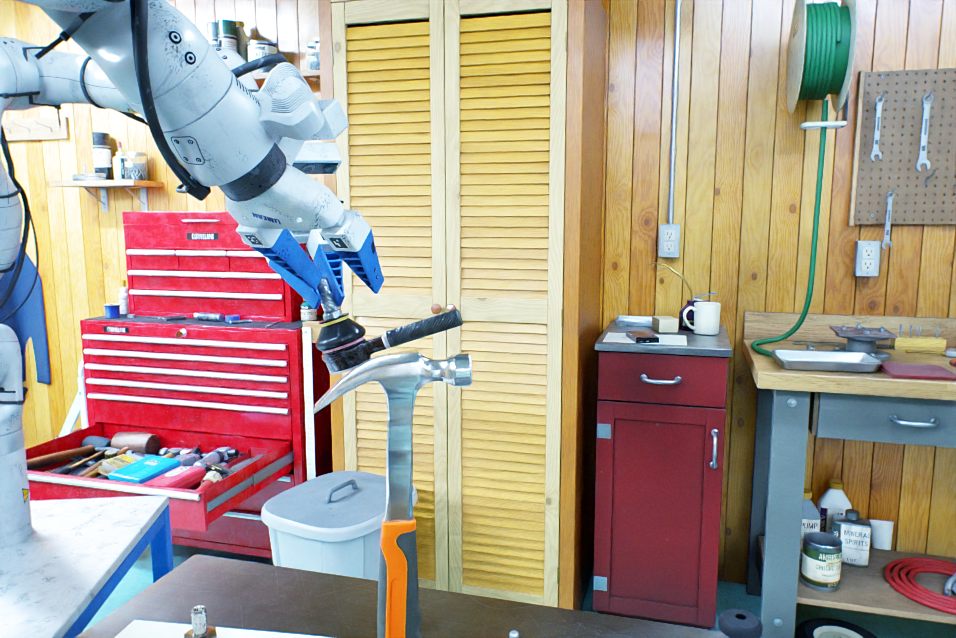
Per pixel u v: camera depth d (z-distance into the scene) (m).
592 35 2.084
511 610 0.811
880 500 2.372
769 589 2.014
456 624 0.784
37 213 3.145
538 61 1.969
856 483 2.385
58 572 1.007
